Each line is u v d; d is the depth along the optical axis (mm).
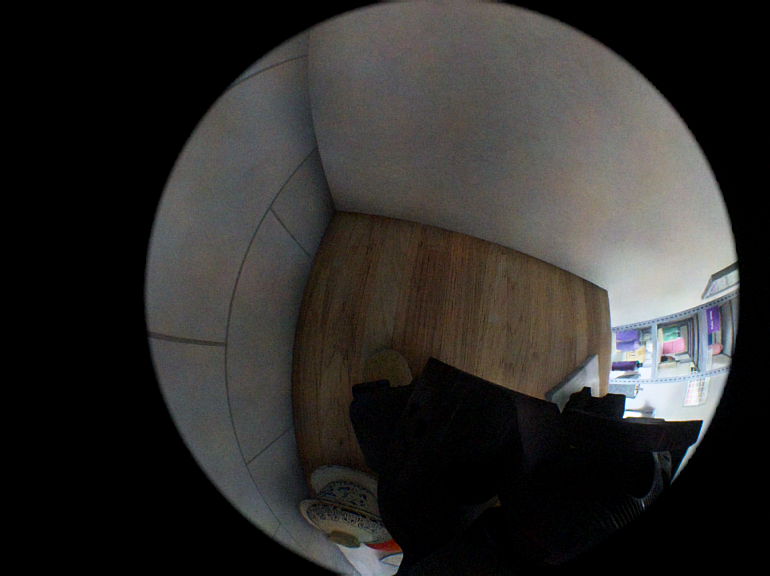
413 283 192
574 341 241
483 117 80
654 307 371
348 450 123
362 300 173
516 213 178
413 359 172
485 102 67
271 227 82
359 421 53
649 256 151
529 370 204
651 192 64
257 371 75
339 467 98
